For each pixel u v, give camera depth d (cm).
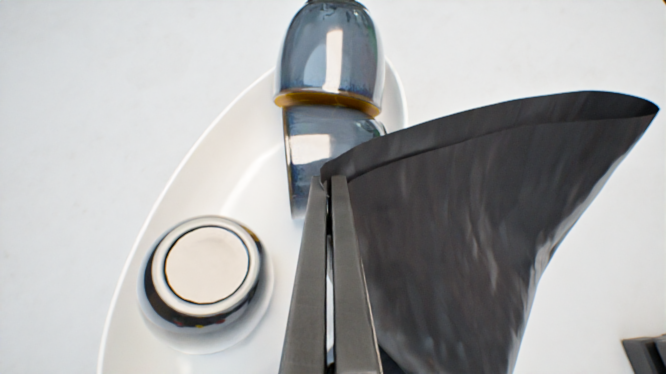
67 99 29.0
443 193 13.1
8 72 30.5
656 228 22.7
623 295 21.1
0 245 24.0
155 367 18.8
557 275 21.7
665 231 22.6
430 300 13.7
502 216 15.1
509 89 27.6
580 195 15.0
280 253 22.3
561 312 20.8
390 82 23.5
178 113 28.0
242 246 16.2
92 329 21.5
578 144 13.3
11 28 32.7
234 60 30.0
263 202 23.7
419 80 28.3
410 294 13.2
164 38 31.4
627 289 21.2
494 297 15.4
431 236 13.5
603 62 28.3
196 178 21.8
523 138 13.1
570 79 27.8
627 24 29.9
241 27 31.6
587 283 21.5
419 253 13.4
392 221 12.4
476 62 28.9
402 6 31.9
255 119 24.3
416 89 28.0
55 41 31.8
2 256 23.7
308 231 6.7
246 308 15.4
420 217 13.1
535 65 28.5
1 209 25.1
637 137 13.3
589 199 15.4
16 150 27.1
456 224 14.0
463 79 28.2
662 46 28.8
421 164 12.0
